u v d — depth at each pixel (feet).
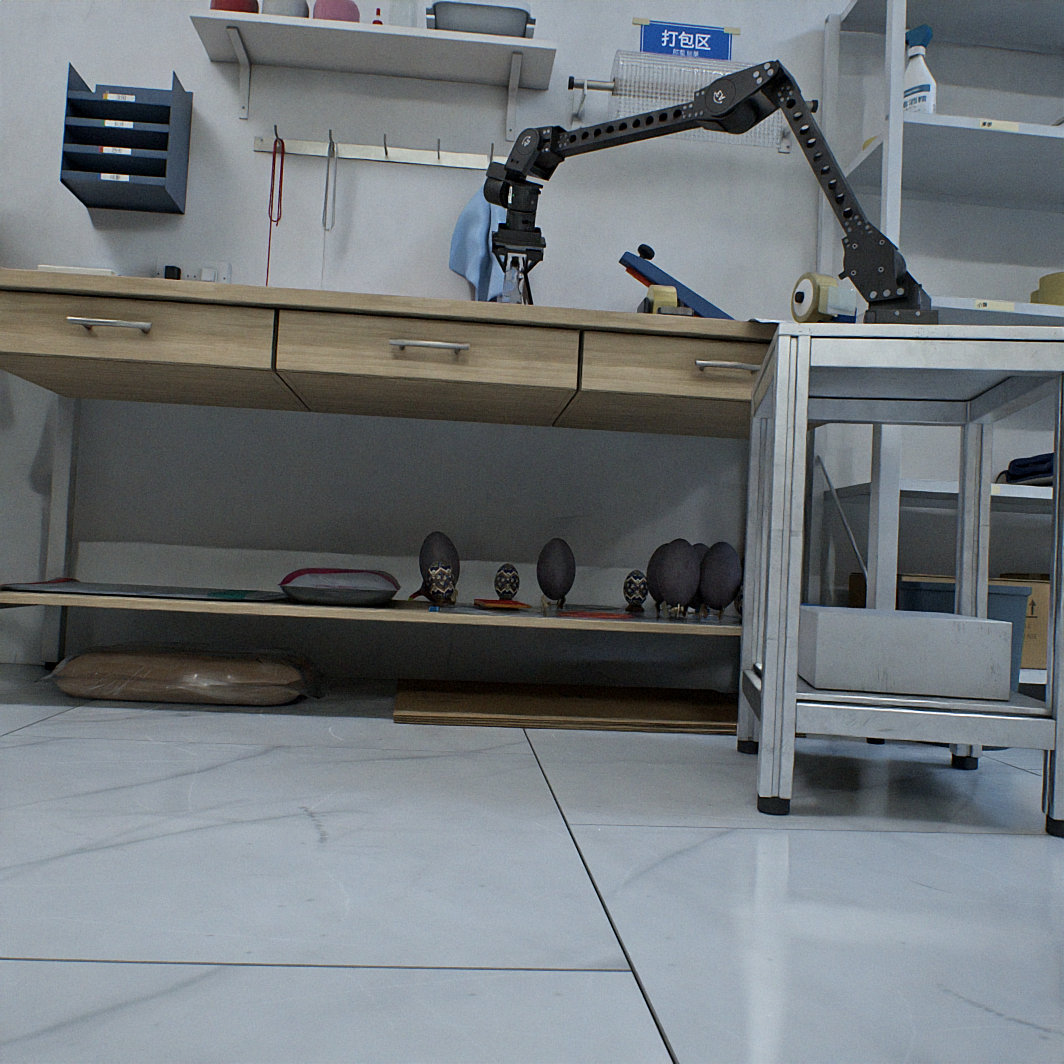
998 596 5.652
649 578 6.897
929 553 8.128
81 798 3.600
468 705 6.135
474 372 5.538
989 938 2.613
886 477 5.761
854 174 7.875
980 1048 1.978
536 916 2.627
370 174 7.812
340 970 2.215
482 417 6.822
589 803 3.938
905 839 3.606
